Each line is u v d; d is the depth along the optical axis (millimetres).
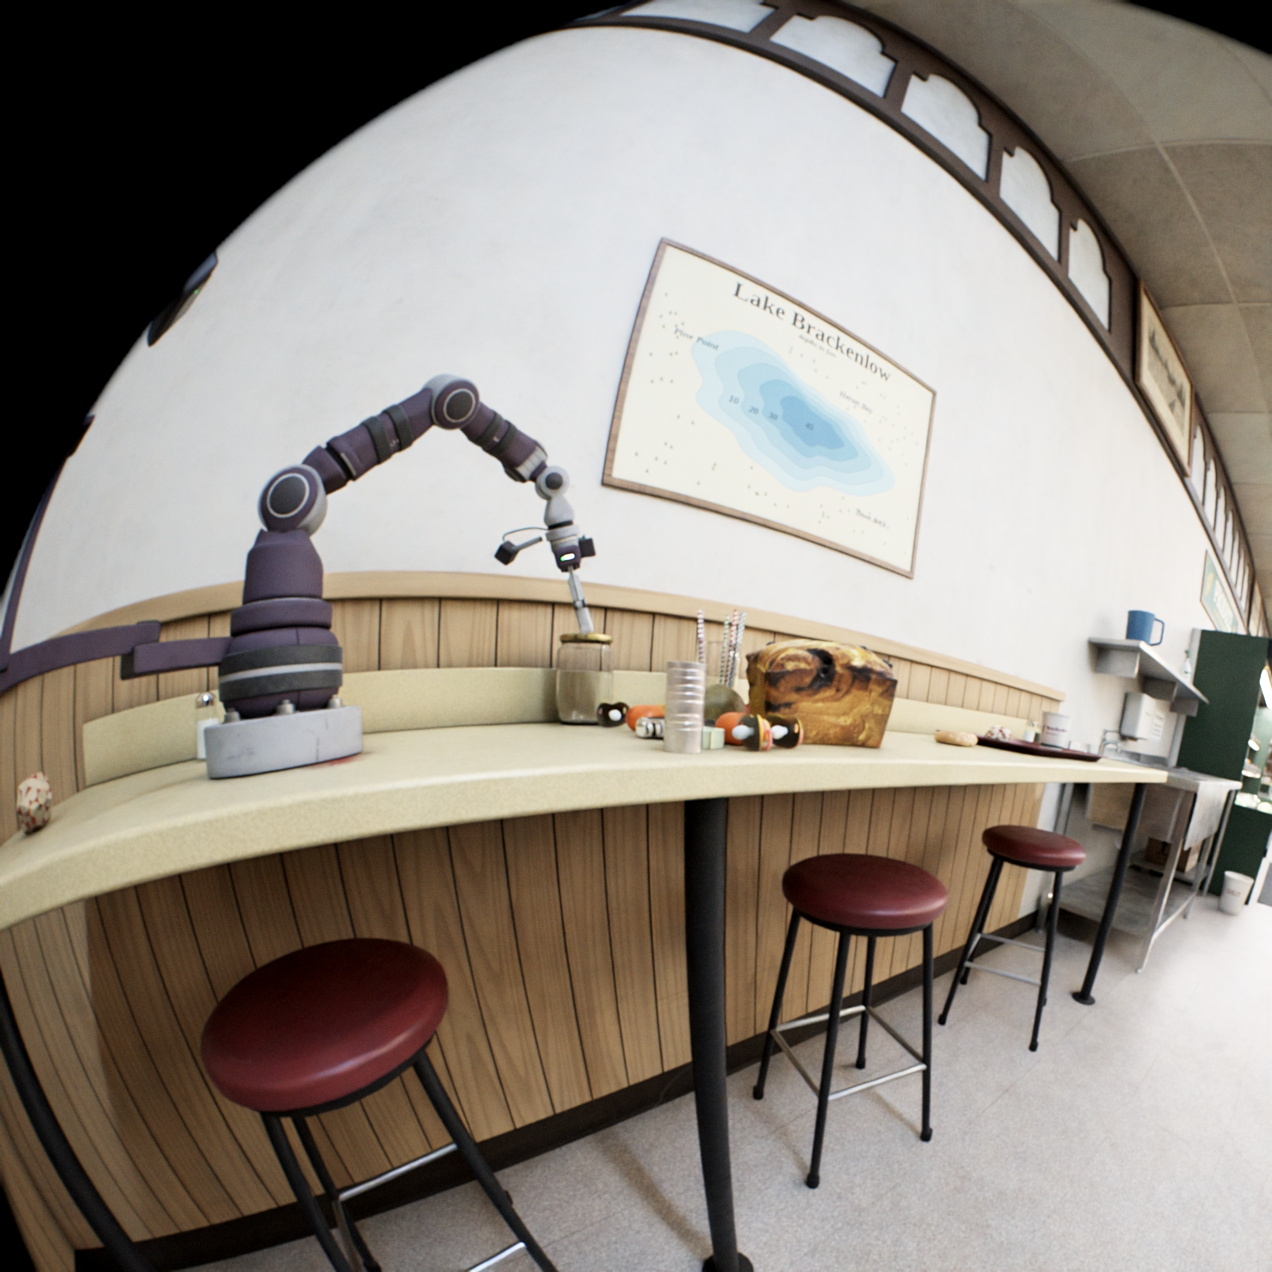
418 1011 447
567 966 929
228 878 435
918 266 852
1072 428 1562
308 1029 352
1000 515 1437
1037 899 2561
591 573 734
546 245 376
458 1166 833
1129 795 2165
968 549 1386
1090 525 1865
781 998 1169
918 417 1071
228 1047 284
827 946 1487
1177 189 805
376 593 491
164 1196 310
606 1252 805
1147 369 1768
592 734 595
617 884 963
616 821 922
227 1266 394
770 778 496
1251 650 3171
